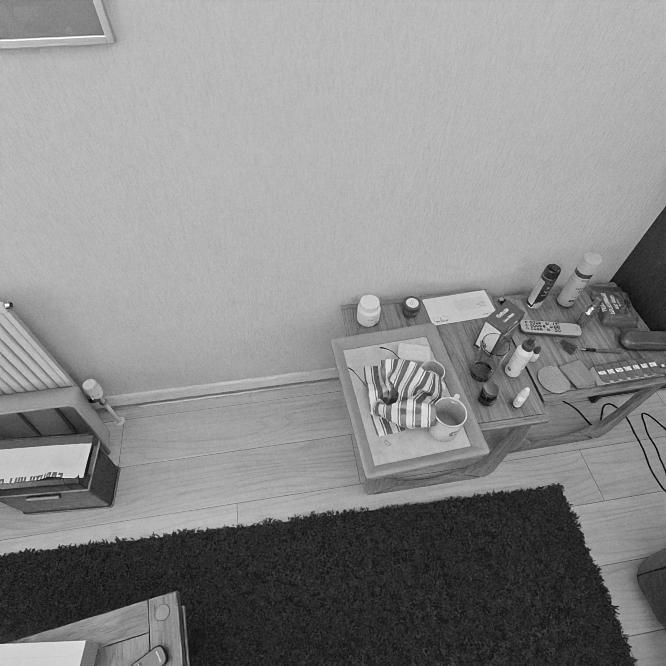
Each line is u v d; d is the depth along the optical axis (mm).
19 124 906
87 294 1302
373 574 1433
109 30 789
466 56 940
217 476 1636
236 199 1127
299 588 1404
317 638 1332
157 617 1009
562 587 1429
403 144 1079
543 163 1189
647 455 1714
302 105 966
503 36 920
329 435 1738
